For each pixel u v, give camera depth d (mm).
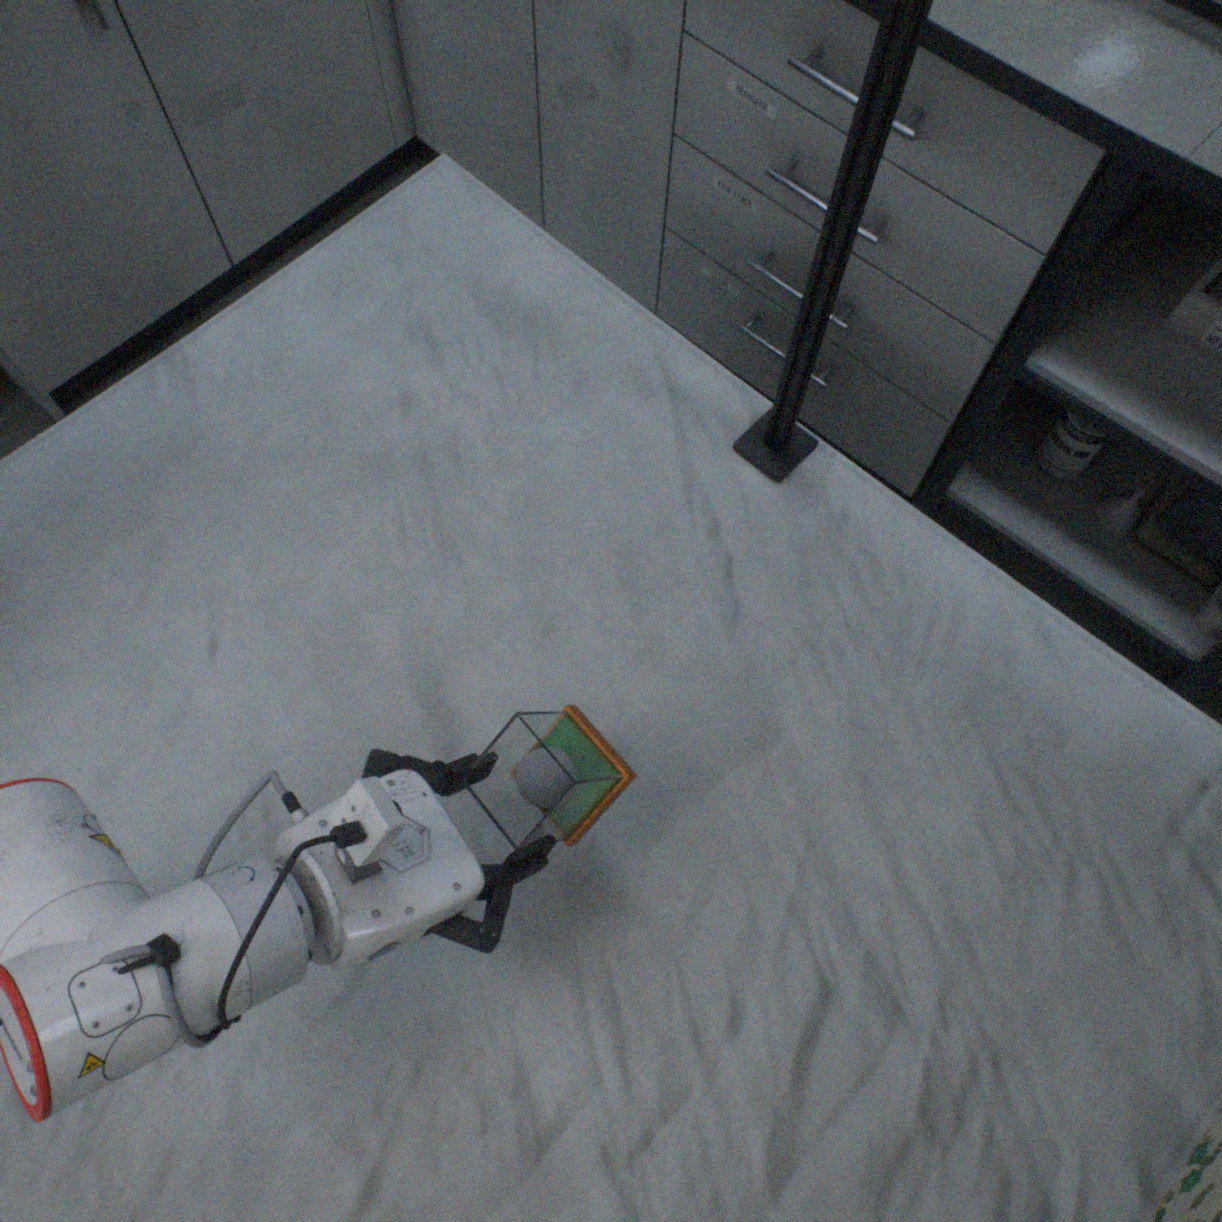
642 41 1640
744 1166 794
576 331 1116
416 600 984
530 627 973
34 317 1893
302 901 621
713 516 1023
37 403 2129
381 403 1076
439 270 1148
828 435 1973
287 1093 813
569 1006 838
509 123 2023
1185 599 1773
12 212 1748
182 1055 825
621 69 1712
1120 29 1257
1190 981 851
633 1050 825
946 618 978
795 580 994
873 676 954
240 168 2013
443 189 1196
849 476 1042
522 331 1115
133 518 1019
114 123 1779
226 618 976
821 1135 803
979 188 1395
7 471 1039
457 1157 796
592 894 873
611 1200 785
